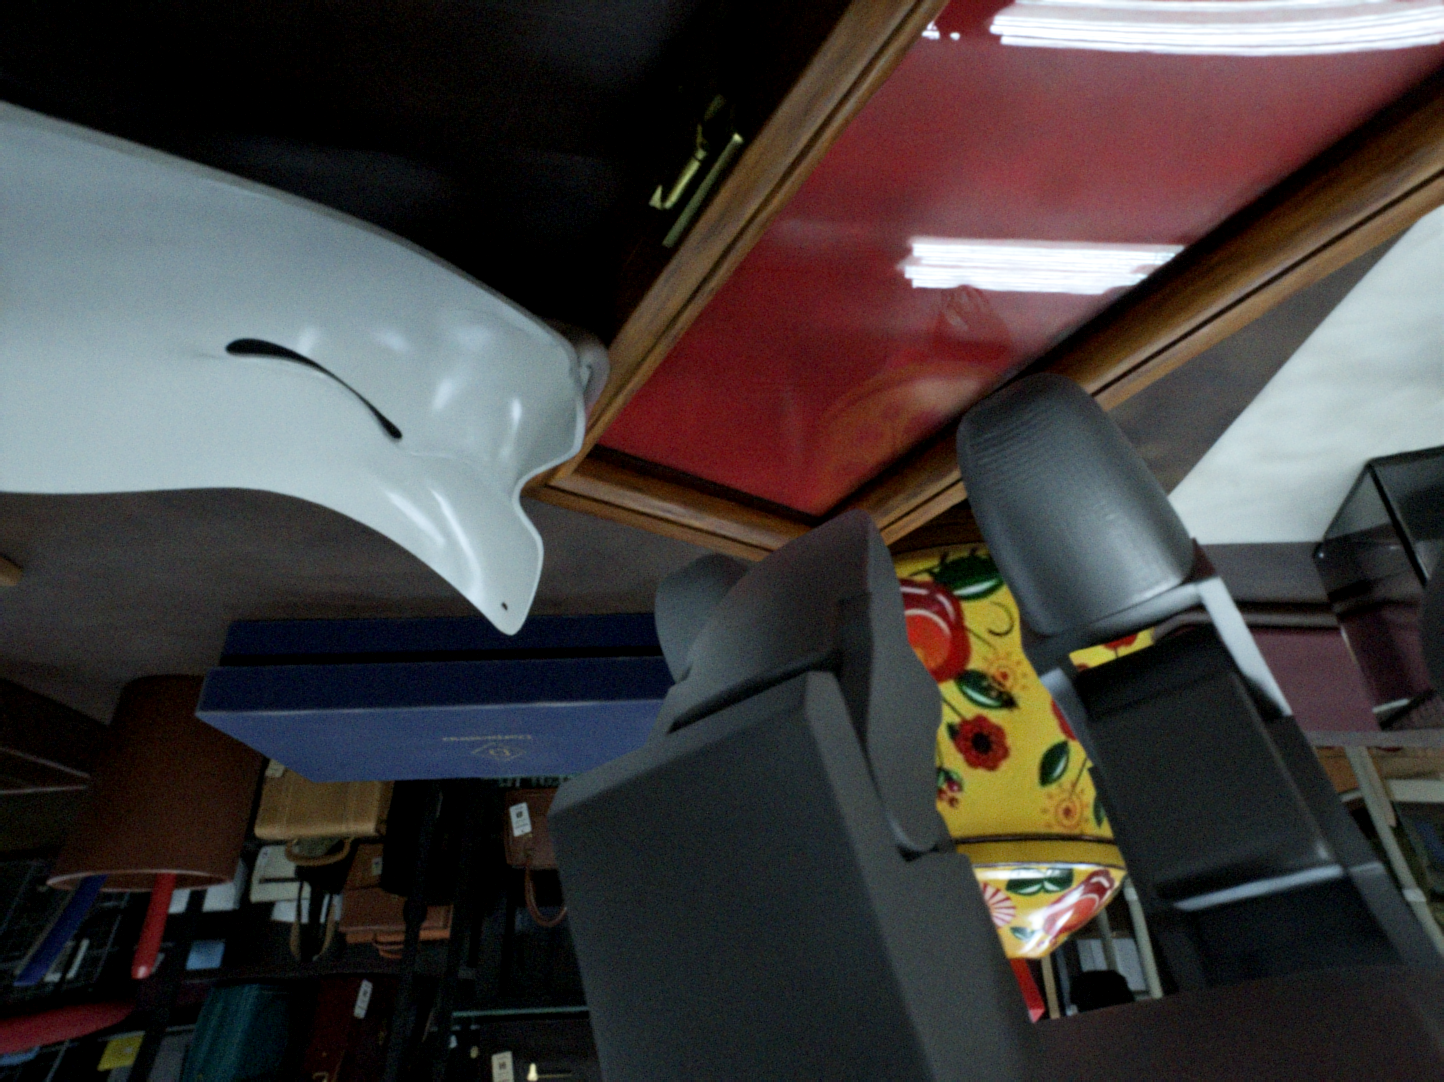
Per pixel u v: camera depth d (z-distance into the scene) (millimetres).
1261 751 101
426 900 2012
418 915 1603
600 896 66
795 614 84
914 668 82
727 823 61
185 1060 1517
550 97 171
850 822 57
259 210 131
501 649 384
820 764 58
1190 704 108
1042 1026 100
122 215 139
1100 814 269
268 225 139
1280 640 416
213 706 364
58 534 315
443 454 194
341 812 1717
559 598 378
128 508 300
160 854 405
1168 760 107
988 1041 60
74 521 307
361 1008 1586
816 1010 56
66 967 1758
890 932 55
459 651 383
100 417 192
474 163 183
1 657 413
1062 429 109
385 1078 1483
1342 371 255
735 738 61
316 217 130
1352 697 501
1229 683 106
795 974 57
